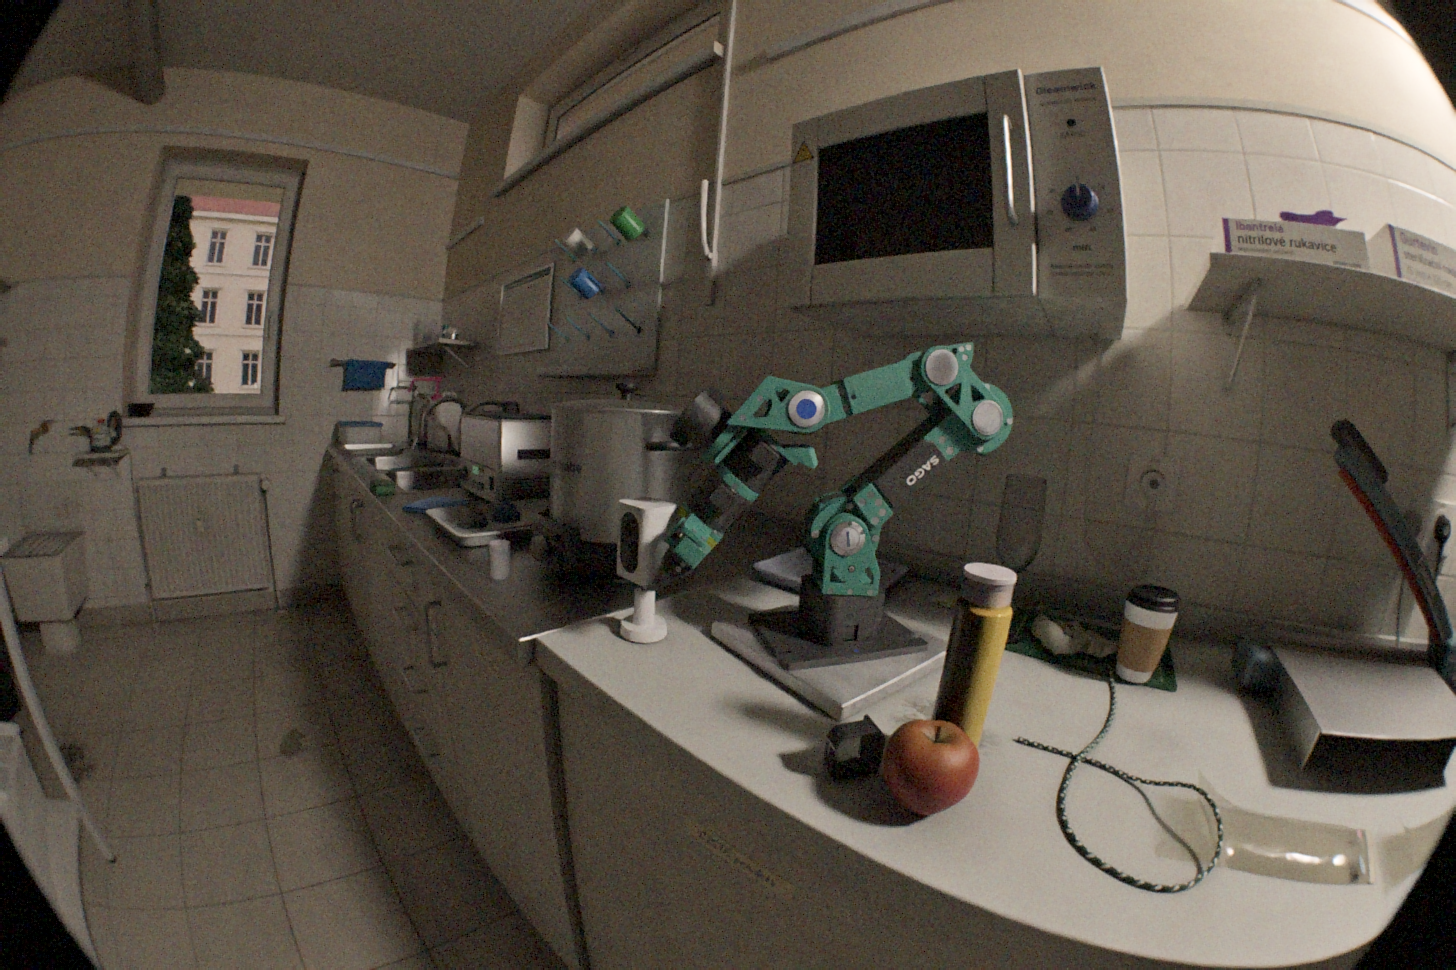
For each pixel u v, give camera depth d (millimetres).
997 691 452
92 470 1208
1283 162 377
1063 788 289
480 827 846
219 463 1777
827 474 972
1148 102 511
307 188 1893
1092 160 425
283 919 562
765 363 1065
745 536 1070
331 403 2214
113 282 1180
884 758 301
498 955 701
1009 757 343
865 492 497
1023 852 238
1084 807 268
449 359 2499
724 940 383
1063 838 243
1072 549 671
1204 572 530
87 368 1137
